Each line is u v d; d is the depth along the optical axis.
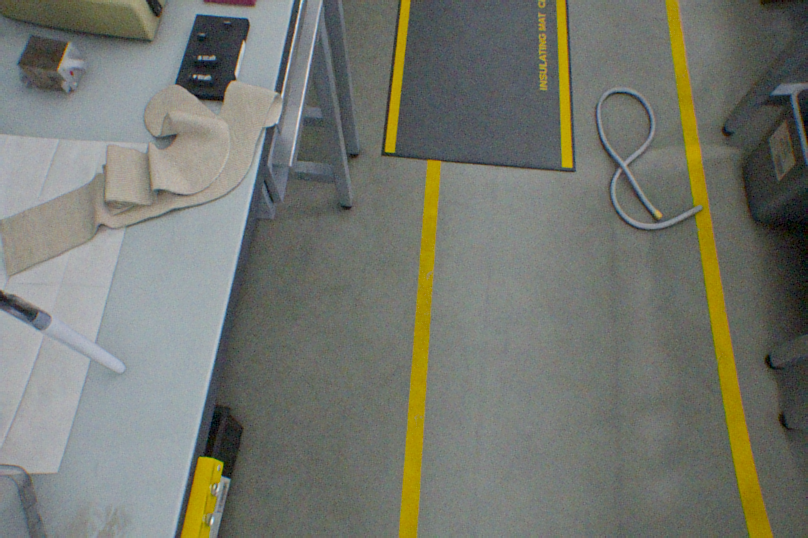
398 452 1.361
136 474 0.487
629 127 1.737
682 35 1.882
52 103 0.654
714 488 1.315
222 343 0.544
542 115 1.758
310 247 1.595
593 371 1.432
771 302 1.497
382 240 1.599
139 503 0.477
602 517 1.294
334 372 1.445
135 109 0.650
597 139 1.722
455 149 1.715
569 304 1.507
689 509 1.298
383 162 1.708
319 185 1.679
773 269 1.534
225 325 0.548
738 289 1.513
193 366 0.525
